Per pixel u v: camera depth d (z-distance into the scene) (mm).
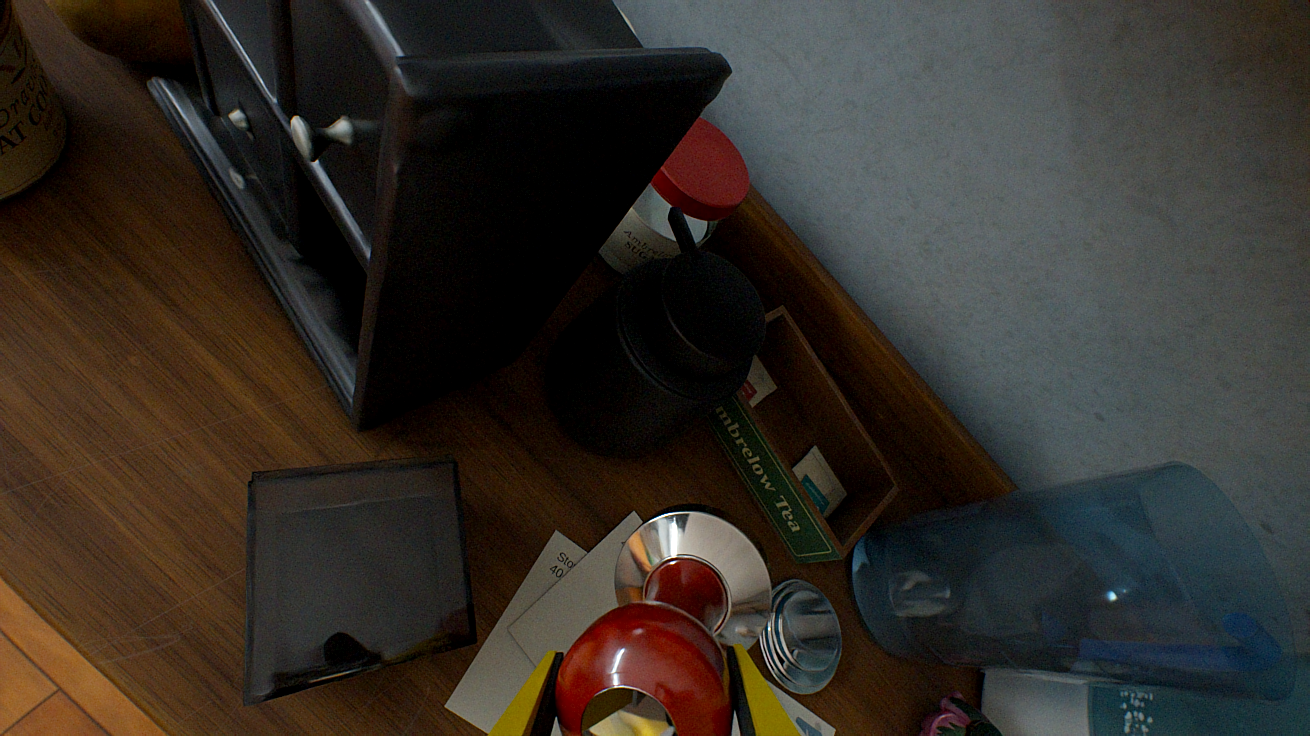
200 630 233
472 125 117
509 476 321
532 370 354
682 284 258
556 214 185
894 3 337
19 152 243
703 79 159
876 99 374
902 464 497
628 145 169
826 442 438
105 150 283
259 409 273
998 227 377
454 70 109
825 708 365
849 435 419
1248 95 277
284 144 226
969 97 343
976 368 448
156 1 272
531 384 350
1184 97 291
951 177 375
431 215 141
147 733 796
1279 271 309
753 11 386
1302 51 256
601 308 281
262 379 278
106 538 230
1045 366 414
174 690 223
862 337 453
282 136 219
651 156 186
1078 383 408
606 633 121
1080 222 348
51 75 284
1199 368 359
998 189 363
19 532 219
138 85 303
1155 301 351
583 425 313
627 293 270
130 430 246
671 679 113
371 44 137
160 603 230
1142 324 362
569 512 331
